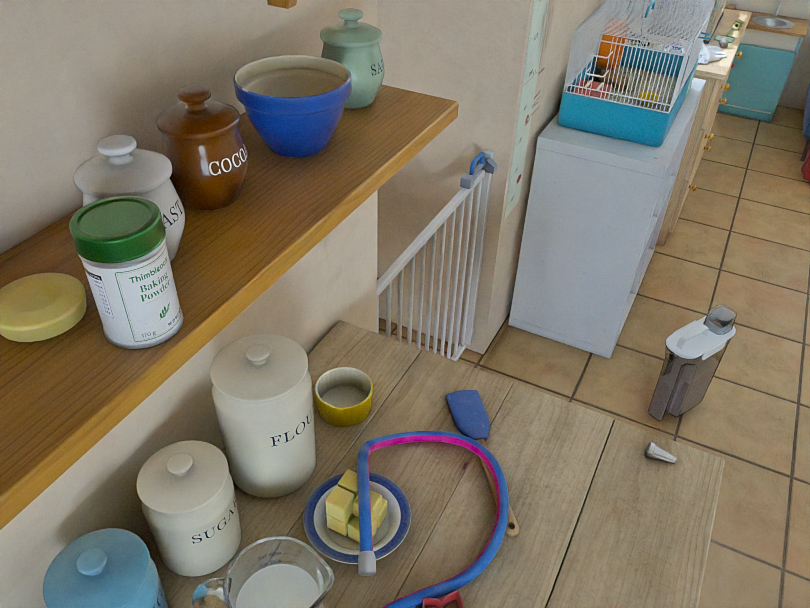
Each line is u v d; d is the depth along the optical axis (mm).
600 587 887
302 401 898
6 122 586
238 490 987
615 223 2202
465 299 2310
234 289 584
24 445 451
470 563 908
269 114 716
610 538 943
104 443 821
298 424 911
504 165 2046
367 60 834
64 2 600
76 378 499
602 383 2413
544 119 2258
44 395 486
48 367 507
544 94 2160
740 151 3844
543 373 2444
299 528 942
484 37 1859
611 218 2199
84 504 822
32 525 756
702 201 3407
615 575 901
